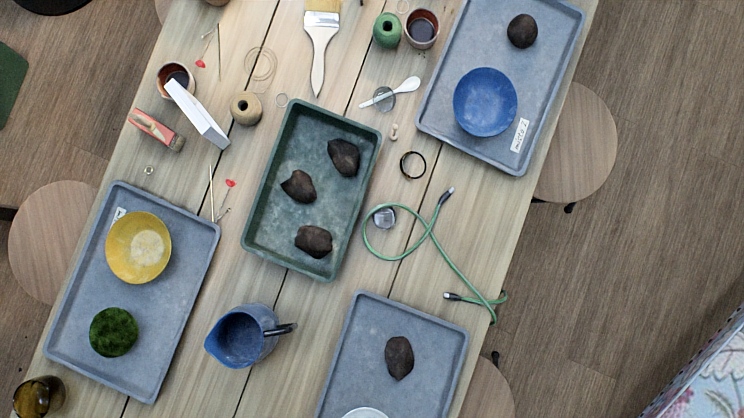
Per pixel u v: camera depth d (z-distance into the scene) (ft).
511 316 6.953
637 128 7.115
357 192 4.544
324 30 4.610
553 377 6.902
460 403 4.438
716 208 7.044
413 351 4.457
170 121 4.596
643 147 7.098
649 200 7.052
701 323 6.946
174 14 4.658
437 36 4.473
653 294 6.971
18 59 6.920
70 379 4.453
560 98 4.607
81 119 7.127
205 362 4.461
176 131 4.590
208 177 4.564
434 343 4.461
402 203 4.548
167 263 4.506
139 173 4.566
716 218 7.035
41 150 7.100
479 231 4.532
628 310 6.957
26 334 6.942
